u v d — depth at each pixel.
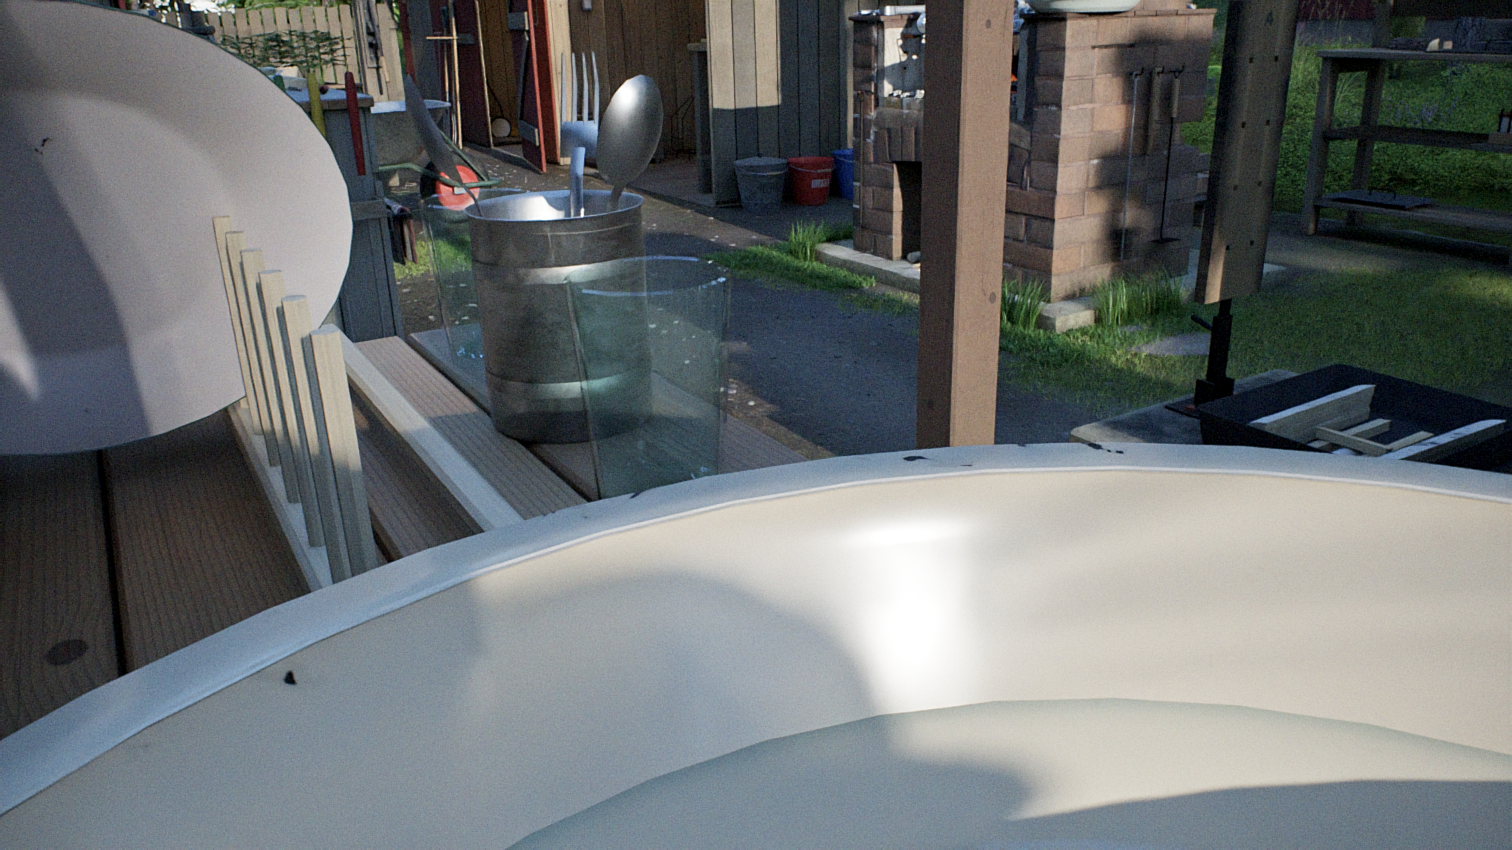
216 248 0.484
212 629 0.408
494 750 0.189
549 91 7.776
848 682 0.221
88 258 0.458
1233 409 1.798
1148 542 0.222
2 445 0.488
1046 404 2.947
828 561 0.218
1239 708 0.222
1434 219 4.442
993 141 1.704
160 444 0.594
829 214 5.761
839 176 6.172
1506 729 0.205
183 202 0.460
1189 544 0.221
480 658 0.188
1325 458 0.225
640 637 0.204
